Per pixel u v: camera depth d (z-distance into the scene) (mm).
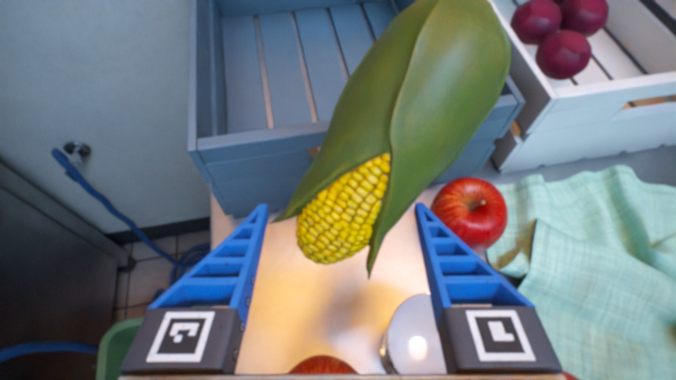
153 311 134
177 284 145
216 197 345
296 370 266
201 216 1253
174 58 699
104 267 1084
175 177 1029
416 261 372
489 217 327
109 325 1066
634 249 380
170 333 127
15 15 574
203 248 1307
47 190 963
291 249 375
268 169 322
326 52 523
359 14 570
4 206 753
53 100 725
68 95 722
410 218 397
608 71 518
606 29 578
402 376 118
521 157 403
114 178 977
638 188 415
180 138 895
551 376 117
